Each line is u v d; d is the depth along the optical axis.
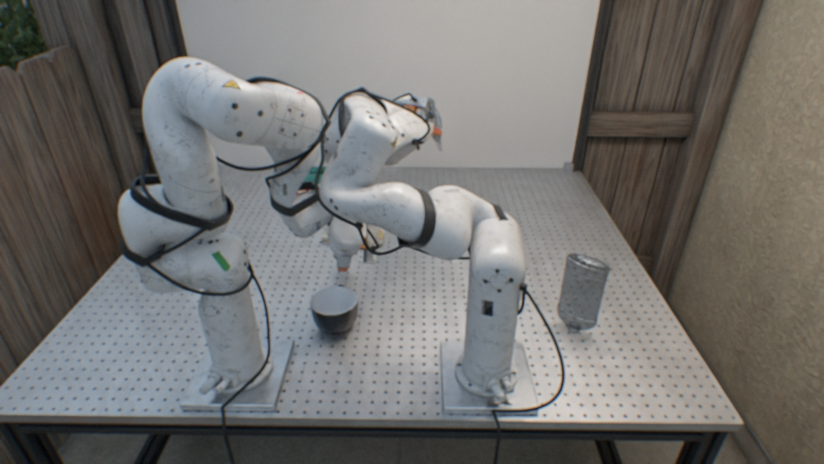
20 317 1.554
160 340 1.128
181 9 1.671
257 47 1.729
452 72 1.762
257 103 0.690
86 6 1.723
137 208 0.765
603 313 1.210
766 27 1.657
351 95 0.925
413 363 1.070
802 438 1.479
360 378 1.034
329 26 1.691
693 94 1.923
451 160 1.929
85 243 1.857
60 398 0.989
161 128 0.715
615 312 1.213
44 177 1.650
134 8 1.723
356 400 0.986
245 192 1.759
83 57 1.810
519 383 1.001
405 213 0.816
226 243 0.864
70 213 1.773
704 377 1.038
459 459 1.729
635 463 1.718
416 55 1.735
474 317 0.913
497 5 1.652
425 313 1.209
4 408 0.968
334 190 0.848
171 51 1.812
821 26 1.427
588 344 1.120
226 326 0.913
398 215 0.815
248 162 1.945
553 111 1.828
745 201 1.754
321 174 1.842
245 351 0.959
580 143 1.857
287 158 0.871
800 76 1.505
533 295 1.269
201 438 1.799
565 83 1.776
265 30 1.701
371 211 0.817
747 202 1.743
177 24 1.669
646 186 2.121
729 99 1.838
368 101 0.912
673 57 1.856
